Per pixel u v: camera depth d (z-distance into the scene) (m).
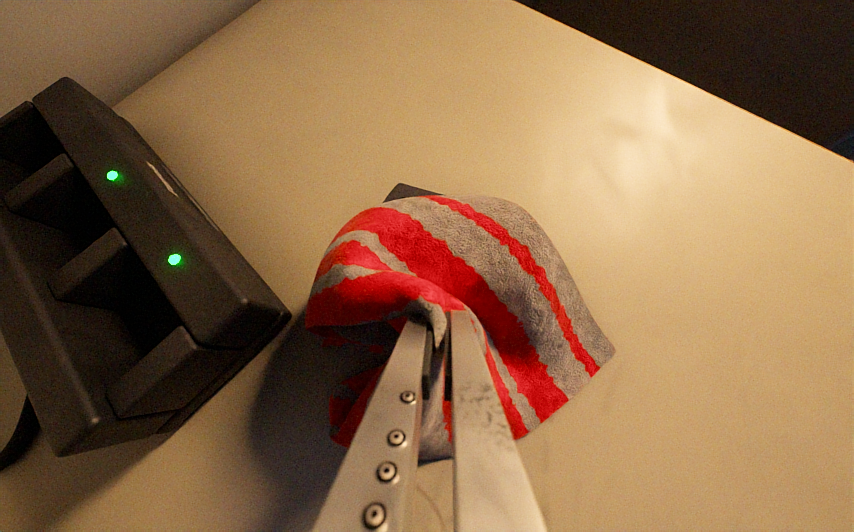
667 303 0.165
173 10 0.261
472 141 0.212
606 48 0.226
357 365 0.172
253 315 0.148
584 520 0.139
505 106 0.219
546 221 0.187
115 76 0.262
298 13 0.278
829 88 0.434
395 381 0.068
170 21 0.264
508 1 0.253
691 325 0.160
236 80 0.258
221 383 0.170
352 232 0.126
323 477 0.156
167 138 0.245
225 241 0.191
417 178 0.207
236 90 0.254
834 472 0.135
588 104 0.211
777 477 0.137
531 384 0.154
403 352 0.079
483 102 0.222
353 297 0.105
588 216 0.185
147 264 0.150
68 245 0.189
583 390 0.156
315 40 0.263
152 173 0.180
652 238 0.177
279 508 0.154
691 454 0.143
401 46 0.250
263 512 0.154
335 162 0.219
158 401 0.139
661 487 0.140
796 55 0.434
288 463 0.160
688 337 0.158
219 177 0.227
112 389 0.131
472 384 0.067
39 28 0.218
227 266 0.153
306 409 0.168
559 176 0.196
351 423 0.130
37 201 0.177
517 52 0.234
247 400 0.173
